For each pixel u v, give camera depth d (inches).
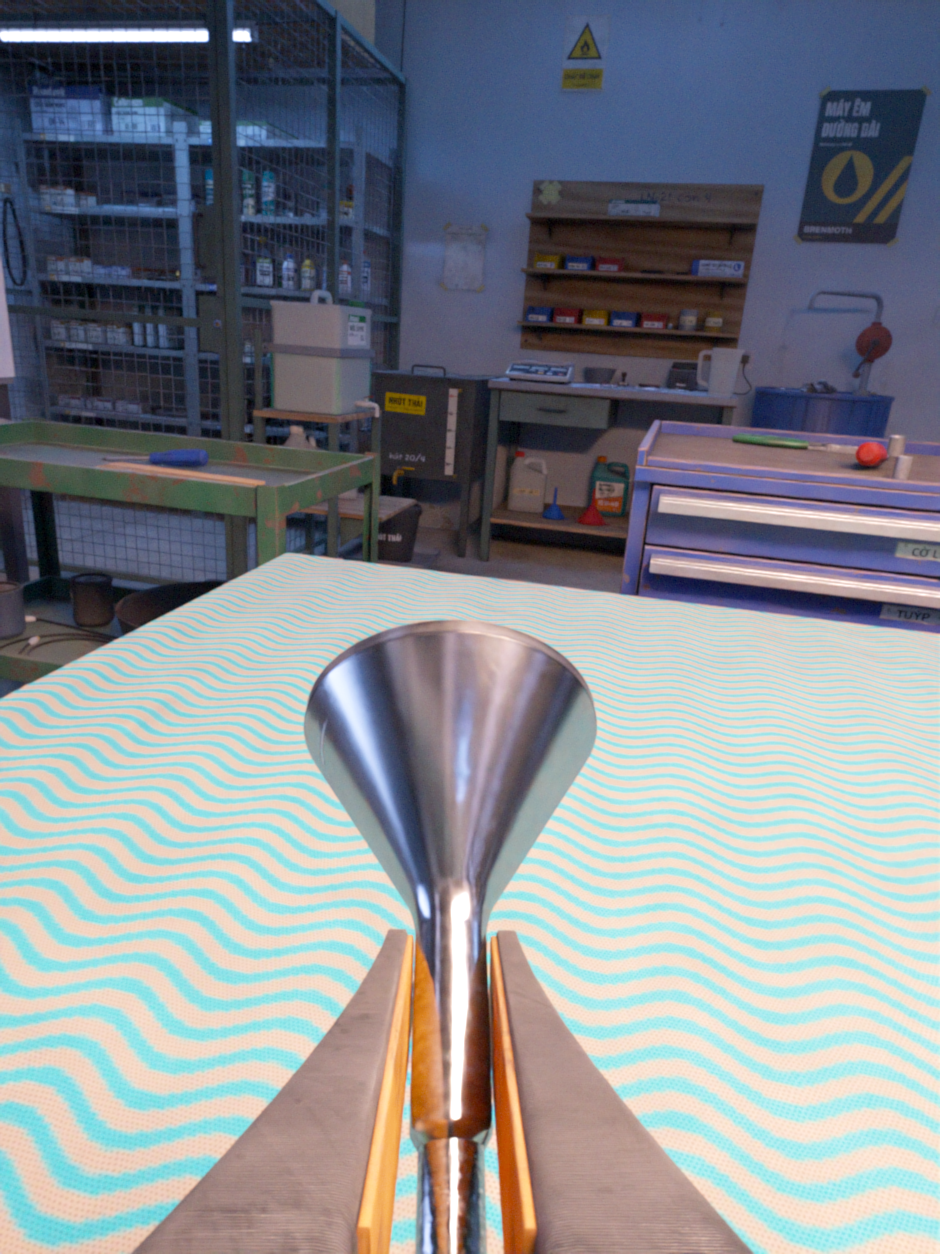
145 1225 10.17
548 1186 3.17
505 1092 4.04
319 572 37.64
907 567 38.12
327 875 16.79
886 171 147.16
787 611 40.03
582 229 161.53
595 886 17.01
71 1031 12.80
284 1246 2.83
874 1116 12.30
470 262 168.85
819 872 18.01
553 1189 3.15
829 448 50.32
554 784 6.55
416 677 6.27
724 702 26.49
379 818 6.20
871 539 38.14
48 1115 11.46
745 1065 13.00
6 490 89.25
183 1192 10.57
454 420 155.64
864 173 148.02
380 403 158.24
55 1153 10.96
